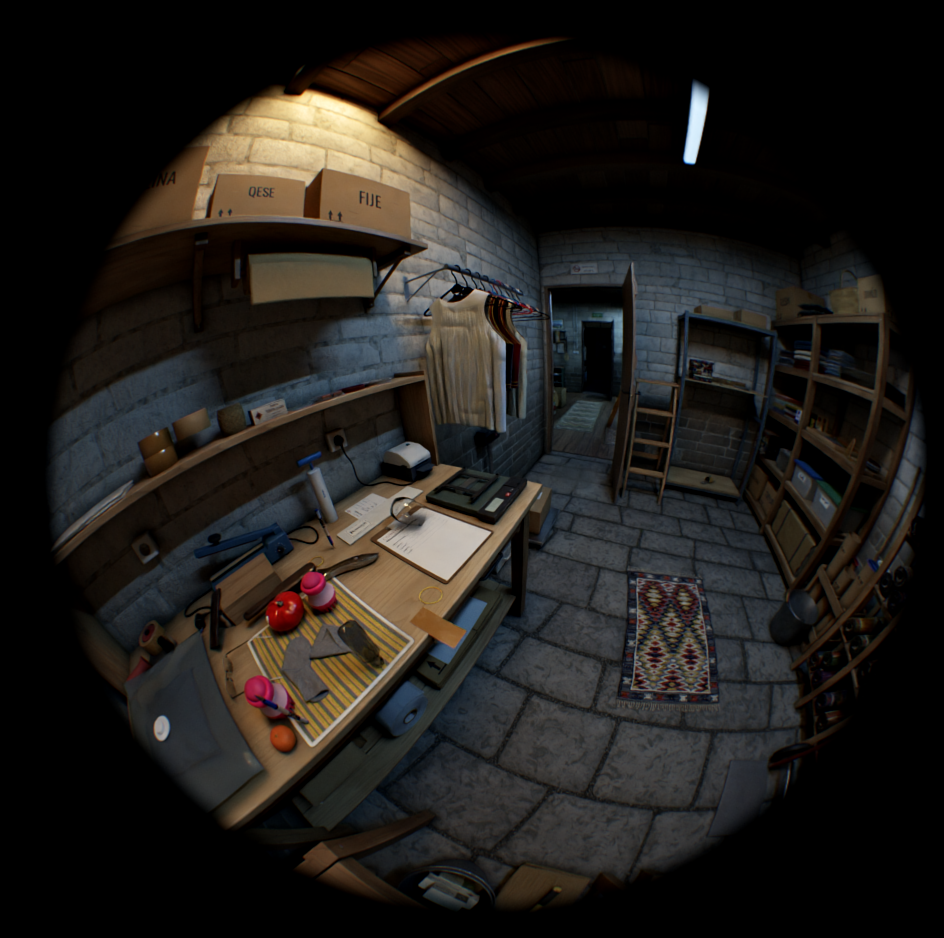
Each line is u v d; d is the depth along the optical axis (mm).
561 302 6283
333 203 377
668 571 1417
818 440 770
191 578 414
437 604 526
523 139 695
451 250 1165
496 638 1203
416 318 1109
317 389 781
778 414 1310
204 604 413
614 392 6720
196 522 447
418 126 527
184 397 374
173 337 289
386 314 956
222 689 230
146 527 287
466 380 1105
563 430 4145
